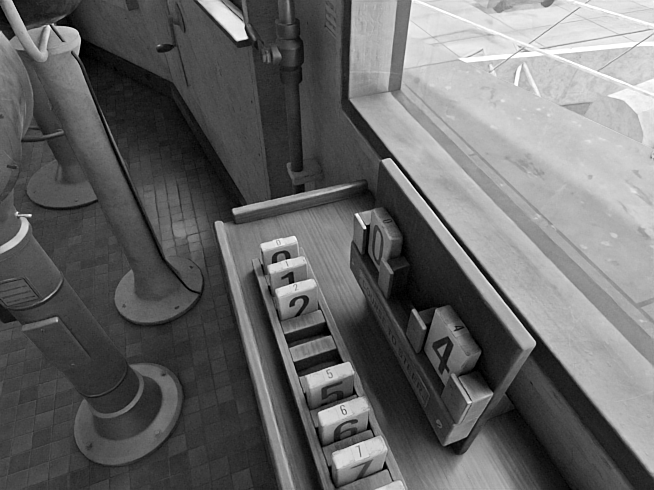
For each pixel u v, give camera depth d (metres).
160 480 1.264
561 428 0.387
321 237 0.611
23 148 2.442
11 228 0.800
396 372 0.468
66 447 1.328
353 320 0.514
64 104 1.110
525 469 0.401
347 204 0.660
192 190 2.185
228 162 2.012
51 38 1.040
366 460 0.352
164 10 1.683
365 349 0.488
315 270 0.569
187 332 1.608
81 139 1.182
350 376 0.402
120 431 1.290
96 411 1.253
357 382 0.436
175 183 2.224
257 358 0.454
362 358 0.480
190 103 2.422
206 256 1.873
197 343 1.576
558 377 0.364
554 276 0.421
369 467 0.369
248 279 0.558
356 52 0.621
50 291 0.914
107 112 2.718
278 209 0.634
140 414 1.306
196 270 1.786
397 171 0.394
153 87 2.911
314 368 0.472
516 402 0.445
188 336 1.597
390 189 0.398
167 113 2.710
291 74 0.767
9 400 1.432
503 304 0.291
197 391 1.450
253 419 1.385
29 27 0.970
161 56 2.674
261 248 0.512
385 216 0.409
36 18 0.926
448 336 0.326
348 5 0.581
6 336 1.600
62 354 1.006
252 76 0.969
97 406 1.216
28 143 2.477
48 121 1.962
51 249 1.903
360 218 0.442
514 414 0.437
